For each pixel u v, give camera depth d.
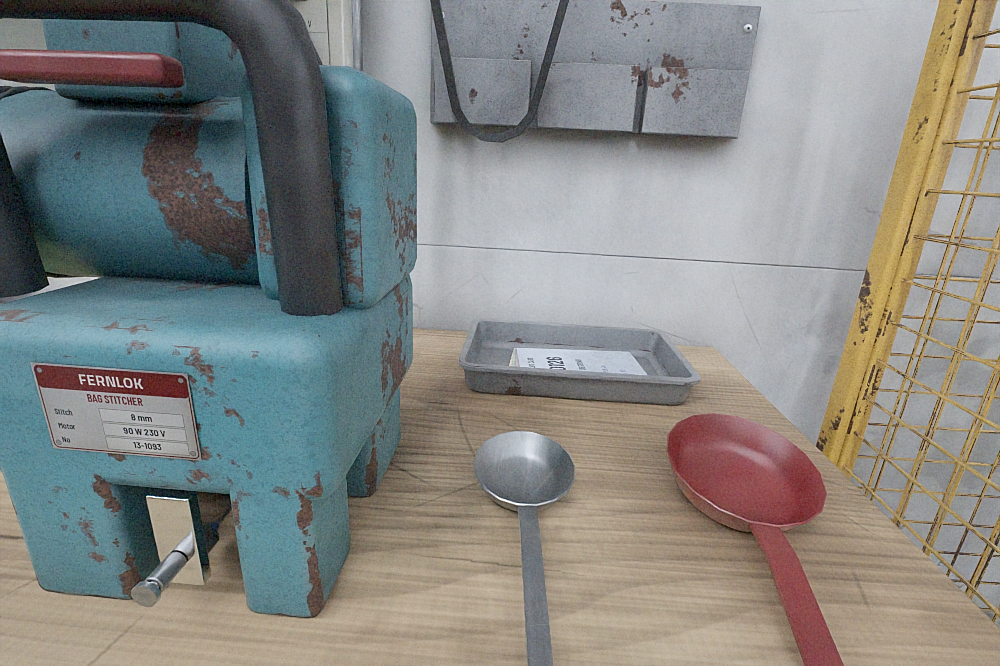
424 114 0.524
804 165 0.518
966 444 0.517
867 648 0.211
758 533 0.247
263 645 0.199
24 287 0.206
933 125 0.414
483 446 0.308
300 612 0.208
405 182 0.248
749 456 0.323
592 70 0.477
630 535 0.272
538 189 0.541
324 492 0.192
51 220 0.213
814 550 0.267
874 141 0.506
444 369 0.479
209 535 0.216
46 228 0.215
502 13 0.481
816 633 0.200
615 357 0.503
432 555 0.251
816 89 0.495
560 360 0.488
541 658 0.192
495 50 0.492
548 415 0.400
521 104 0.490
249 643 0.200
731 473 0.317
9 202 0.196
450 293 0.584
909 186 0.432
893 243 0.448
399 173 0.236
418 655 0.199
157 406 0.179
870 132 0.504
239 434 0.182
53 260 0.230
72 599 0.214
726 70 0.470
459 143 0.531
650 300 0.572
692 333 0.582
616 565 0.250
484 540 0.263
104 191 0.206
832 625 0.221
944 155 0.416
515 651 0.203
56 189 0.207
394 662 0.196
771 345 0.581
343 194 0.196
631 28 0.479
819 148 0.512
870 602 0.235
